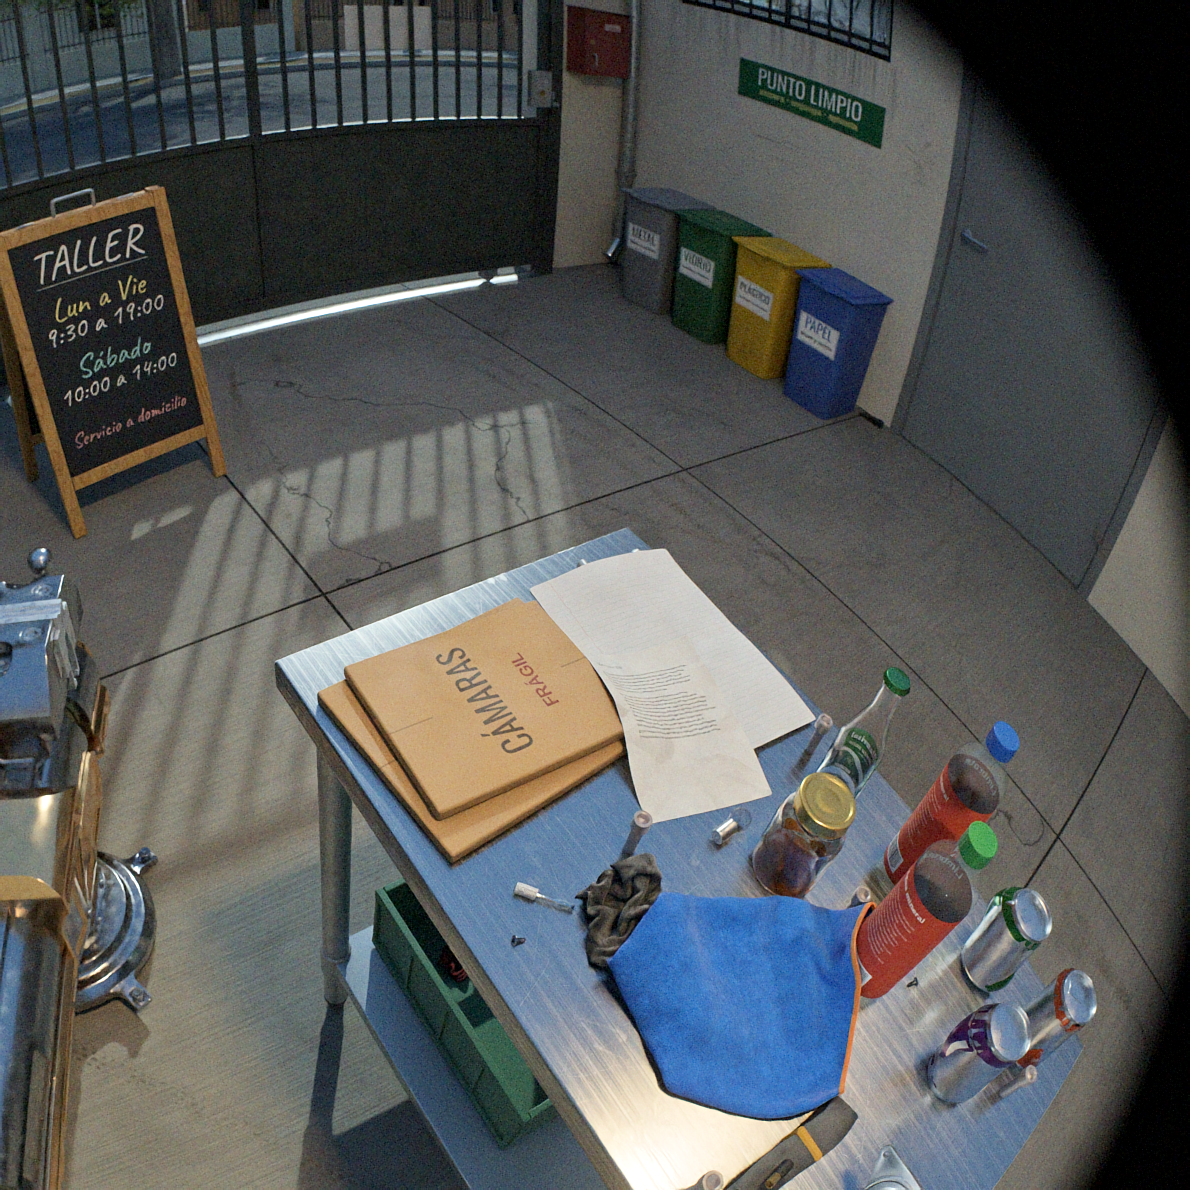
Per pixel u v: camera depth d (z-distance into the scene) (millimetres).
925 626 2035
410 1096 1186
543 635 854
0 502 2629
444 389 2938
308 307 3510
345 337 3271
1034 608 2070
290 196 3023
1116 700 1766
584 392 2917
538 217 3513
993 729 498
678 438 2699
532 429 2736
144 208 2066
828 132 2339
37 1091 1087
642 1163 530
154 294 2218
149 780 1863
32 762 1421
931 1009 561
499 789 738
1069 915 1352
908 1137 490
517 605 906
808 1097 527
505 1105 1027
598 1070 585
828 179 2486
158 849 1745
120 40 2283
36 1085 1088
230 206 2957
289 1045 1452
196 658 2098
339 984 1393
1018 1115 466
